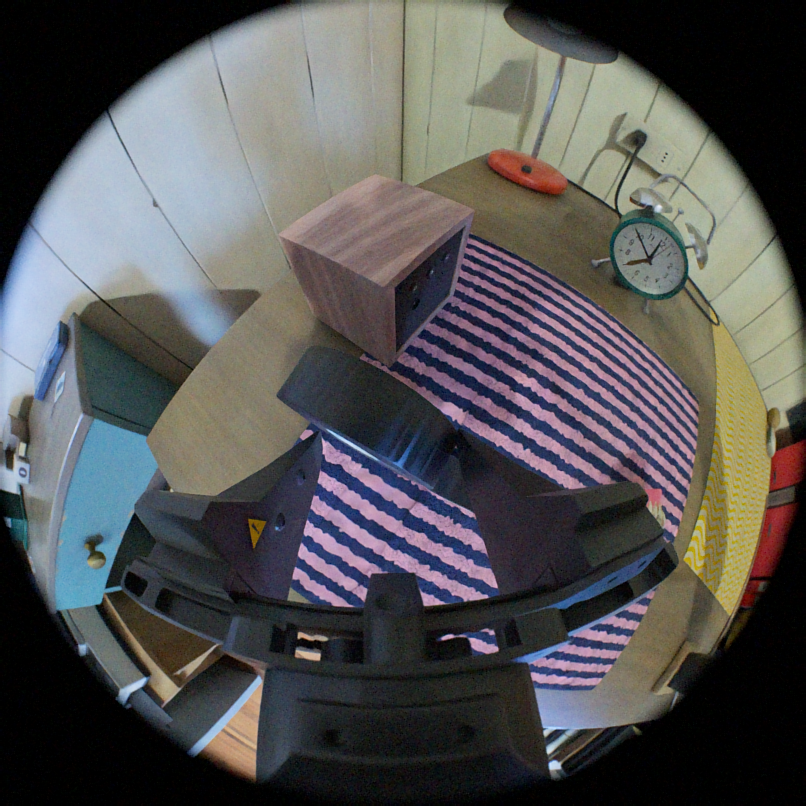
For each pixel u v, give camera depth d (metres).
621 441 0.168
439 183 0.271
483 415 0.175
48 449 0.100
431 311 0.187
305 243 0.116
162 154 0.148
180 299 0.352
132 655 0.140
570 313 0.204
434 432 0.099
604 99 0.137
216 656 0.547
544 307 0.204
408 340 0.182
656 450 0.165
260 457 0.169
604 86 0.111
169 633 0.259
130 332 0.288
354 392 0.090
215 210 0.298
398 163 0.542
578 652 0.115
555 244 0.240
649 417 0.174
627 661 0.102
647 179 0.216
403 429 0.092
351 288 0.124
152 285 0.284
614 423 0.173
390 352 0.165
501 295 0.207
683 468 0.158
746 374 0.202
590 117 0.192
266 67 0.133
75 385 0.122
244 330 0.200
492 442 0.170
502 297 0.206
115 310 0.240
